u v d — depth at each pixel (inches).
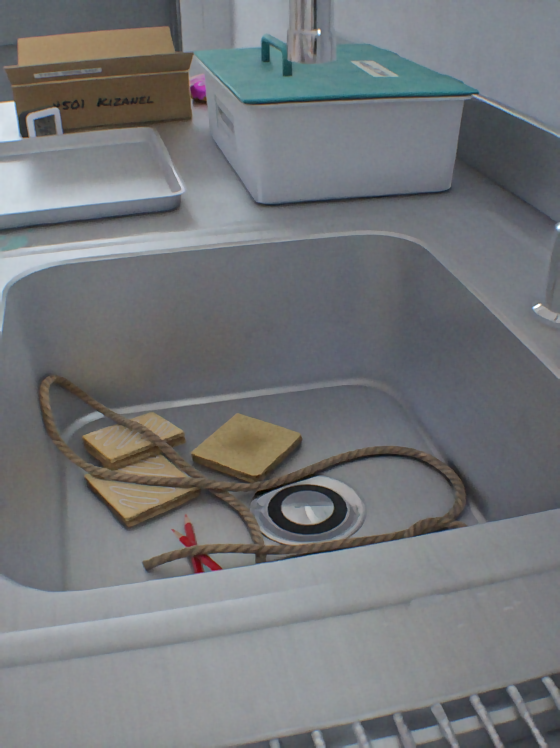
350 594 13.10
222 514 24.10
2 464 17.81
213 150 36.29
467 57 34.19
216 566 21.58
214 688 11.61
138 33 45.67
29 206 29.87
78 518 23.90
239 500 24.27
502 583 13.43
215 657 12.13
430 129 28.90
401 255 27.27
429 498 24.67
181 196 30.68
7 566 15.80
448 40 35.63
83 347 27.10
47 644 12.11
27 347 24.98
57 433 25.19
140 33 45.68
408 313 28.00
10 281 24.04
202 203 29.94
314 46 15.22
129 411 28.82
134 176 32.79
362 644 12.35
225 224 28.00
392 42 42.28
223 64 32.59
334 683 11.69
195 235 26.83
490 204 29.87
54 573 20.55
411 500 24.60
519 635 12.41
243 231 27.13
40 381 25.94
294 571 13.65
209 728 10.98
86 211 28.18
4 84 88.17
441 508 24.26
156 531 23.44
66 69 37.01
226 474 25.76
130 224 28.14
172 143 37.50
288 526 23.62
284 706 11.33
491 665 11.91
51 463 24.68
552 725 10.52
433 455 26.55
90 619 12.67
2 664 11.82
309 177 29.11
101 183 32.08
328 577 13.52
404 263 27.32
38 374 25.82
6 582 13.34
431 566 13.68
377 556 13.95
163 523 23.75
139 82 39.96
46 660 11.96
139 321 27.09
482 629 12.55
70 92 39.40
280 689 11.60
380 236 27.23
